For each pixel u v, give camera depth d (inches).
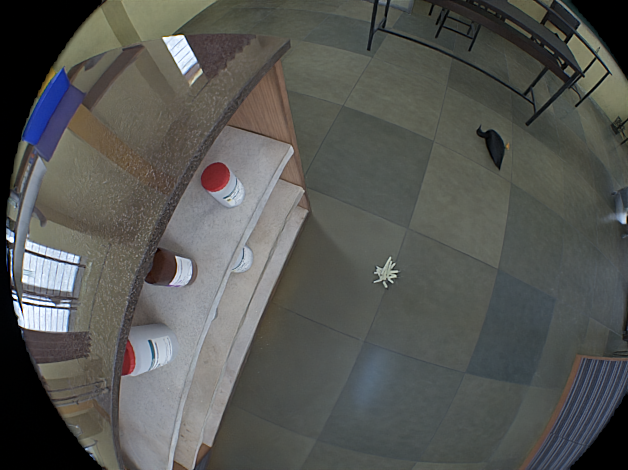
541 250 46.29
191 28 63.62
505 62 63.27
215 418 33.30
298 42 58.84
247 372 39.16
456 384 39.39
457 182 49.12
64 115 11.32
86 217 9.01
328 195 47.34
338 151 49.68
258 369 39.42
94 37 32.91
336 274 43.95
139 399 16.14
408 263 44.78
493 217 47.61
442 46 61.64
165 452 14.62
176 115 10.47
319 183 47.86
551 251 46.34
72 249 8.53
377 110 52.73
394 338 41.55
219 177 17.23
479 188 49.07
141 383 16.68
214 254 20.16
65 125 10.90
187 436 23.91
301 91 53.56
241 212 21.10
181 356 17.85
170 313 18.72
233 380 35.49
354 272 44.13
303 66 55.93
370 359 40.57
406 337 41.62
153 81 11.28
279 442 35.80
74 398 6.03
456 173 49.63
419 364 40.43
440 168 49.71
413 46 60.34
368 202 47.26
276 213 32.24
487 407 37.83
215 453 33.81
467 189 48.85
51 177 9.61
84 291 8.08
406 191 48.09
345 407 38.24
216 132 10.74
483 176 49.86
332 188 47.70
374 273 44.19
